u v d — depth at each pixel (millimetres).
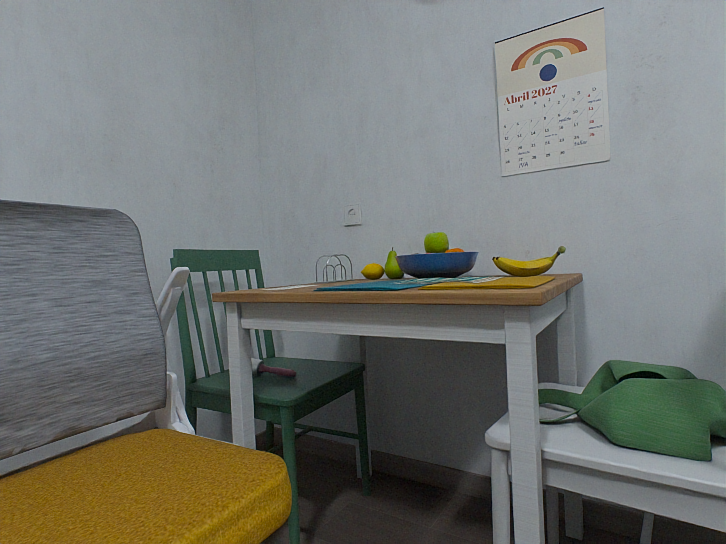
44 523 565
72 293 833
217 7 1758
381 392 1615
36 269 797
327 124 1712
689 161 1089
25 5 1191
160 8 1540
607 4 1175
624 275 1174
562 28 1225
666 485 651
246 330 1098
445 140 1443
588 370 1230
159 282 1498
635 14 1141
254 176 1897
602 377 929
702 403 710
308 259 1789
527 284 733
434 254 1156
